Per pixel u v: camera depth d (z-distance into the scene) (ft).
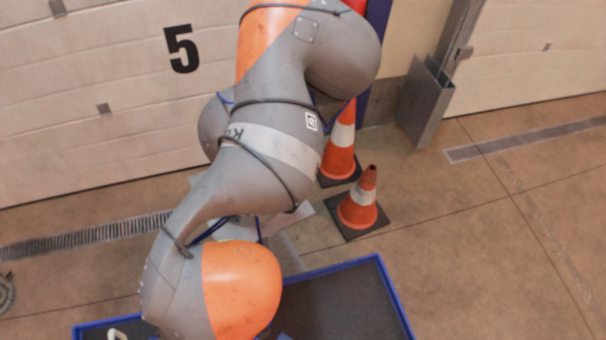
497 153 8.078
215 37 5.066
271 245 6.411
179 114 6.034
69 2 3.932
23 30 3.959
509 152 8.124
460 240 6.695
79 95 5.064
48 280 5.731
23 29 3.949
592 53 8.070
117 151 6.251
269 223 3.745
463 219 6.975
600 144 8.552
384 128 8.315
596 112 9.348
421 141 7.345
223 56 5.375
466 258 6.475
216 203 1.343
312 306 3.037
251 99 1.448
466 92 7.919
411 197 7.223
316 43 1.544
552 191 7.511
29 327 5.207
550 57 7.724
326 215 6.880
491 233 6.812
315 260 6.330
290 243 6.454
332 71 1.641
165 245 1.265
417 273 6.269
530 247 6.655
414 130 7.398
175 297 1.211
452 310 5.885
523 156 8.080
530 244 6.695
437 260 6.432
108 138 5.939
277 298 1.321
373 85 7.184
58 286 5.690
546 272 6.342
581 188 7.613
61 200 6.707
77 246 6.163
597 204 7.362
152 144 6.396
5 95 4.565
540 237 6.798
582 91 9.509
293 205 1.490
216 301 1.216
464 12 5.324
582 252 6.616
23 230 6.245
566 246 6.691
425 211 7.043
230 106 2.691
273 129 1.391
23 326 5.201
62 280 5.761
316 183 7.302
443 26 6.381
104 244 6.237
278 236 6.523
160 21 4.590
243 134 1.407
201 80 5.611
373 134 8.182
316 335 2.893
